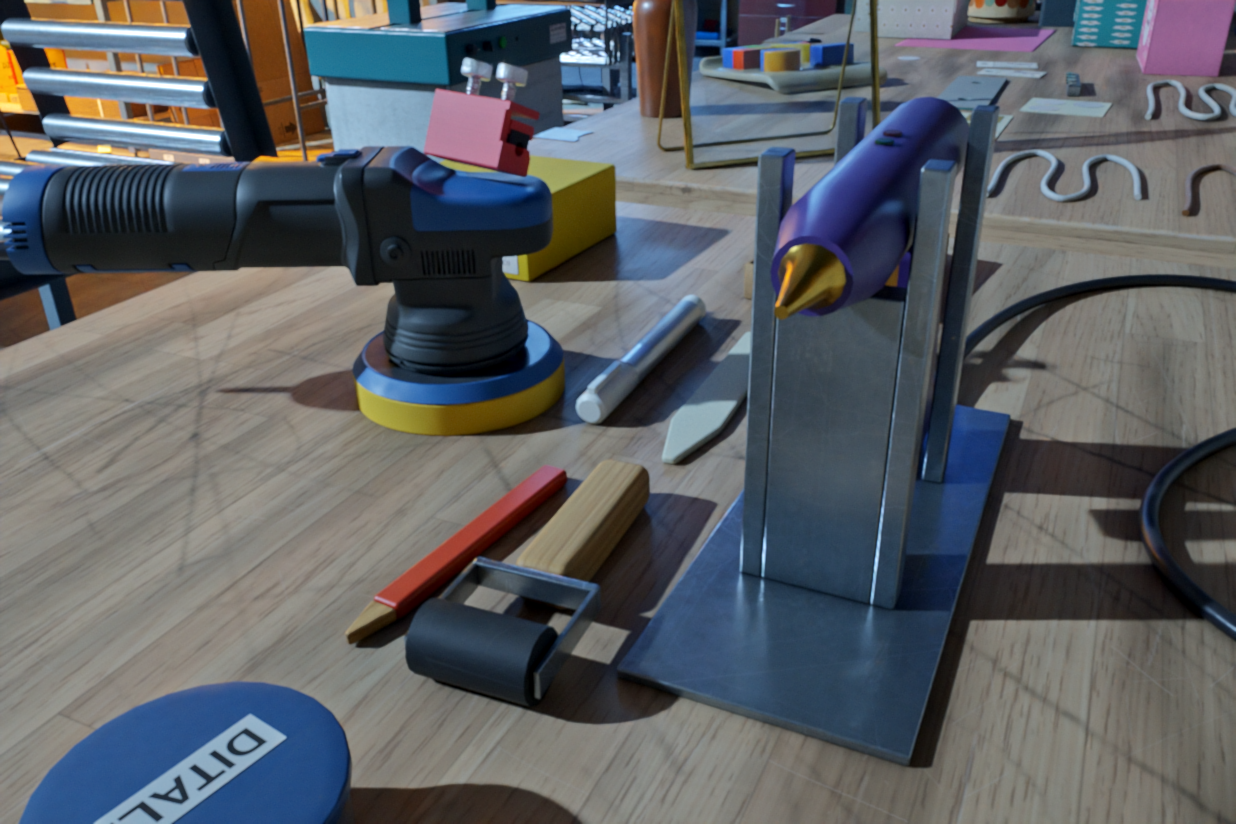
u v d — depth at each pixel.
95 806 0.229
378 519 0.402
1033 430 0.460
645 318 0.589
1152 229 0.730
